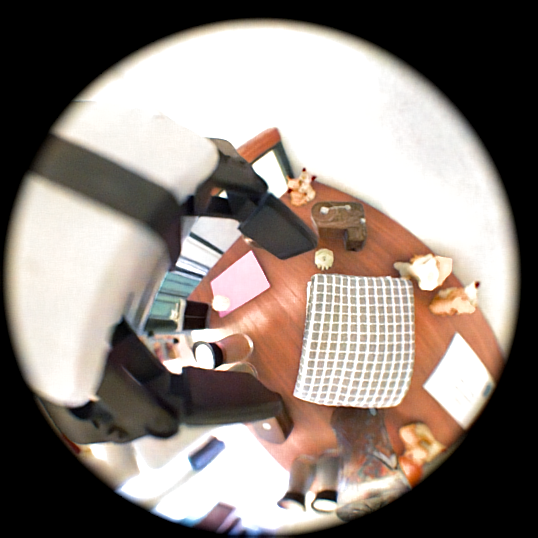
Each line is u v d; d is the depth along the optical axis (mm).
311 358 118
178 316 221
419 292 119
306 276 219
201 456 517
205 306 280
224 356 158
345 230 172
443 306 75
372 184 150
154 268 52
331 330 123
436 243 100
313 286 137
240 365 195
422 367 83
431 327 94
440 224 78
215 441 767
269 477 441
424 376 76
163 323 381
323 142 151
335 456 76
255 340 229
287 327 210
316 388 107
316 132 139
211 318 292
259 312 241
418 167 61
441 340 76
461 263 63
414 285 126
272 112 142
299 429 137
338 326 122
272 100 113
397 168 89
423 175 62
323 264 194
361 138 96
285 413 146
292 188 219
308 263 223
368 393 81
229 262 311
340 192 225
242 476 513
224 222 1154
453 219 54
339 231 182
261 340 224
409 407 68
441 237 86
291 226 57
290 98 95
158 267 54
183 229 64
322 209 190
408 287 96
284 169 282
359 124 78
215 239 1230
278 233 64
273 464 524
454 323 67
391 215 162
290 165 280
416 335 106
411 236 139
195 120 276
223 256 327
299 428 138
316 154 189
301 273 224
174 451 115
